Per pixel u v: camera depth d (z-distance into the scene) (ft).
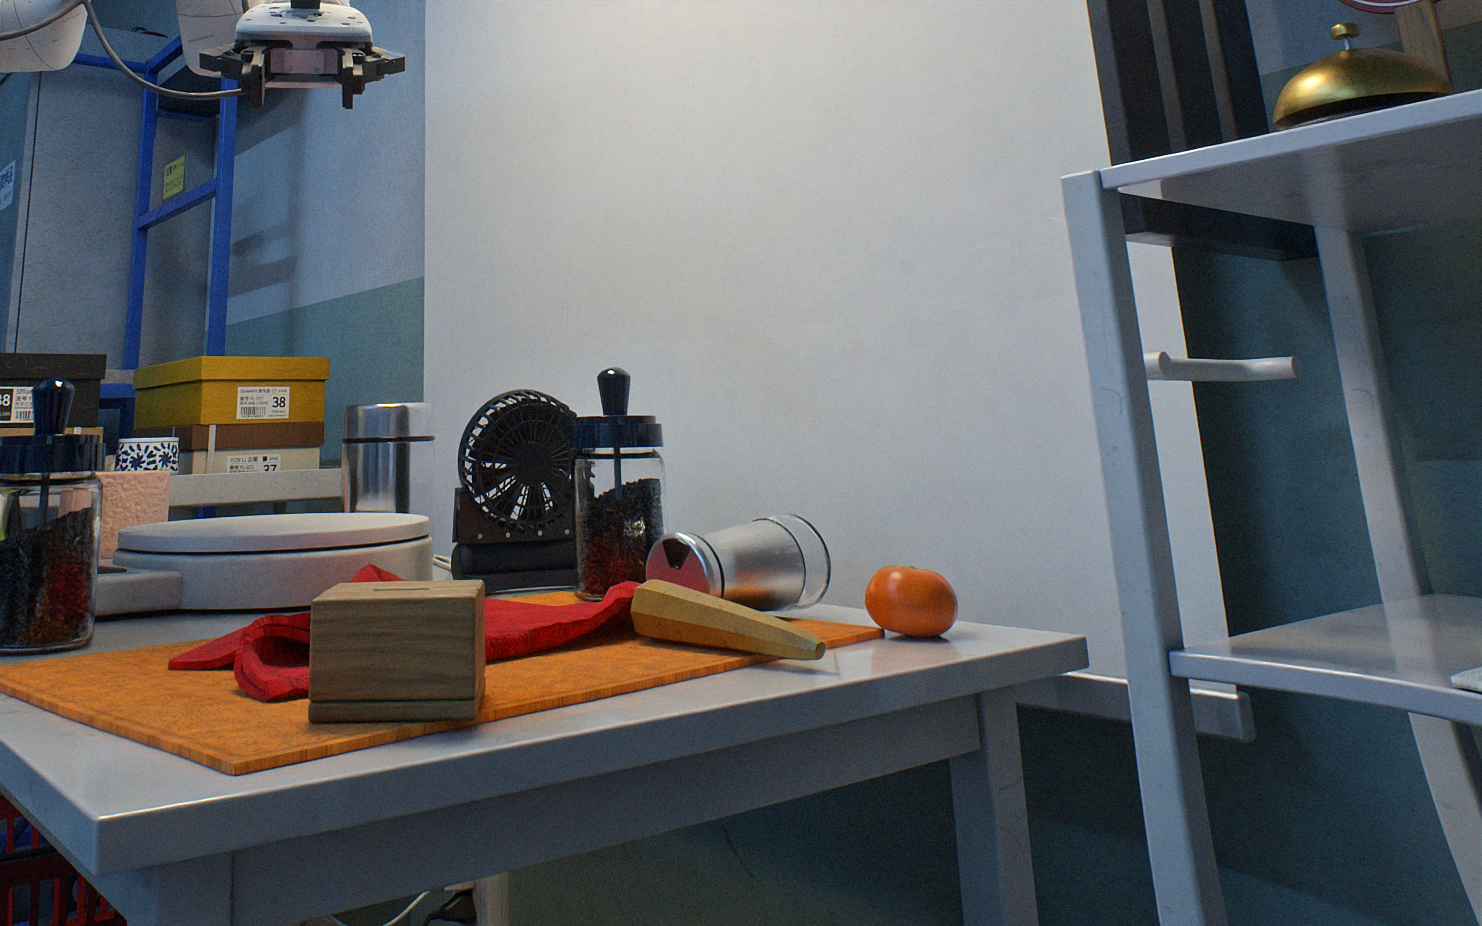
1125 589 1.967
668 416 4.179
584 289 4.673
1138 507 1.968
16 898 7.431
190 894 1.393
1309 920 2.669
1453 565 2.523
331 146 7.505
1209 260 3.023
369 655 1.654
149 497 4.091
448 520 5.270
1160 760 1.882
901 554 3.330
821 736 2.003
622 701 1.801
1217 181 2.051
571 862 4.724
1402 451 2.621
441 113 5.814
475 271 5.359
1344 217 2.444
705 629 2.117
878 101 3.597
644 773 1.795
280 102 8.301
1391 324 2.671
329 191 7.440
